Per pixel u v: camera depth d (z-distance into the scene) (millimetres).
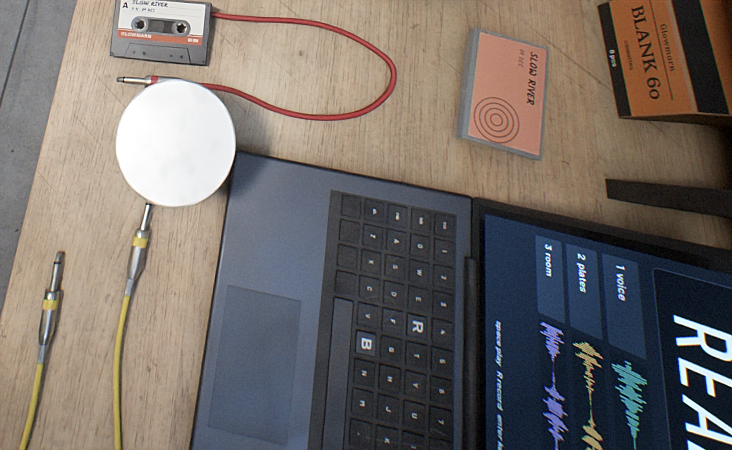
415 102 447
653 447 248
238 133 442
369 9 477
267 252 393
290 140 439
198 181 336
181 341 391
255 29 473
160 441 371
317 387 364
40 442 372
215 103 353
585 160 428
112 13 481
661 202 367
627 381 265
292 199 406
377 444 351
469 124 423
